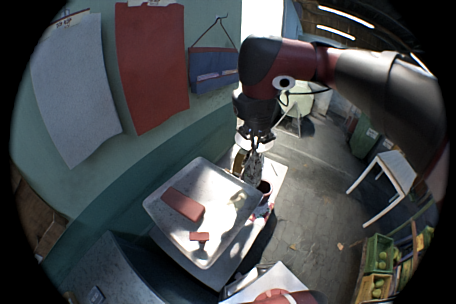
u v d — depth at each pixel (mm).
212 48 486
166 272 472
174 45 318
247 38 168
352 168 1664
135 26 180
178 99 446
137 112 324
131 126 358
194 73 481
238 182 476
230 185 477
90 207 262
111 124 262
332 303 375
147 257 473
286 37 1520
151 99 352
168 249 512
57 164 143
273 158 1826
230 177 492
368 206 1091
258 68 188
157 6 184
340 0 1112
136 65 254
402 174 579
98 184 290
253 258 892
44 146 96
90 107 190
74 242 172
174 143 570
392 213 848
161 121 418
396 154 850
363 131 1582
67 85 110
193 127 642
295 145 2069
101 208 307
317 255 825
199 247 308
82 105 167
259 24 1733
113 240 304
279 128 2448
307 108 1874
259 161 504
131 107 301
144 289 204
